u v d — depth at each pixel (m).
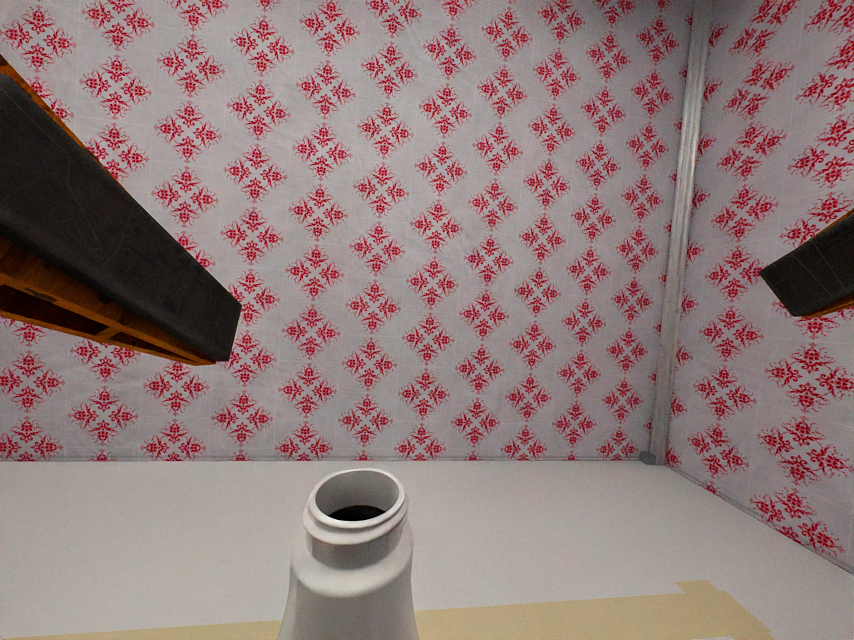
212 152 0.449
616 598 0.286
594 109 0.535
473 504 0.410
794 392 0.396
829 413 0.364
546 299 0.538
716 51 0.526
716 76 0.523
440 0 0.487
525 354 0.537
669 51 0.551
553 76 0.521
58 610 0.240
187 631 0.232
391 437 0.508
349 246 0.484
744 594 0.301
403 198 0.493
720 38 0.521
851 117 0.363
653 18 0.543
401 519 0.074
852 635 0.268
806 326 0.389
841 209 0.366
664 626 0.263
